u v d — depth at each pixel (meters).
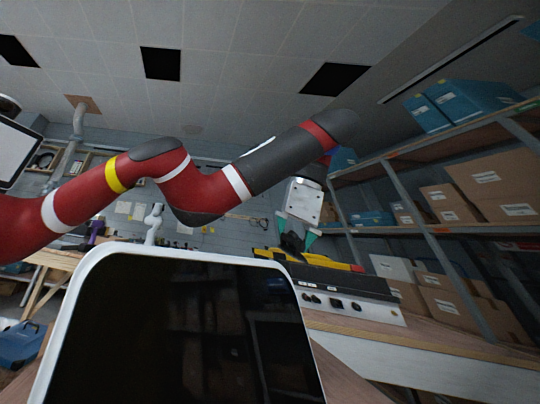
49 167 3.518
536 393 0.461
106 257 0.127
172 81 2.660
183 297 0.134
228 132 3.706
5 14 2.108
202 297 0.140
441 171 2.620
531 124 1.107
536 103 0.959
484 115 1.130
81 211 0.358
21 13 2.069
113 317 0.111
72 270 1.028
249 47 2.046
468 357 0.493
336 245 2.469
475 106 1.170
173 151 0.360
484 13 1.502
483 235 1.294
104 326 0.107
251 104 2.873
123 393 0.097
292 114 2.948
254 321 0.147
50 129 4.281
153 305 0.123
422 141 1.399
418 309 1.382
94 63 2.575
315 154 0.358
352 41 1.839
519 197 1.008
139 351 0.108
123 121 3.907
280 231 0.441
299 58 2.076
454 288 1.229
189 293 0.137
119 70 2.627
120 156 0.381
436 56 1.851
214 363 0.121
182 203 0.358
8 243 0.336
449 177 2.535
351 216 1.957
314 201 0.425
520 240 1.160
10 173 0.438
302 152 0.357
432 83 2.119
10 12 2.077
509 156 1.055
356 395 0.292
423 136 2.704
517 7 1.442
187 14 1.832
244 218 3.180
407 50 1.839
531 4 1.415
